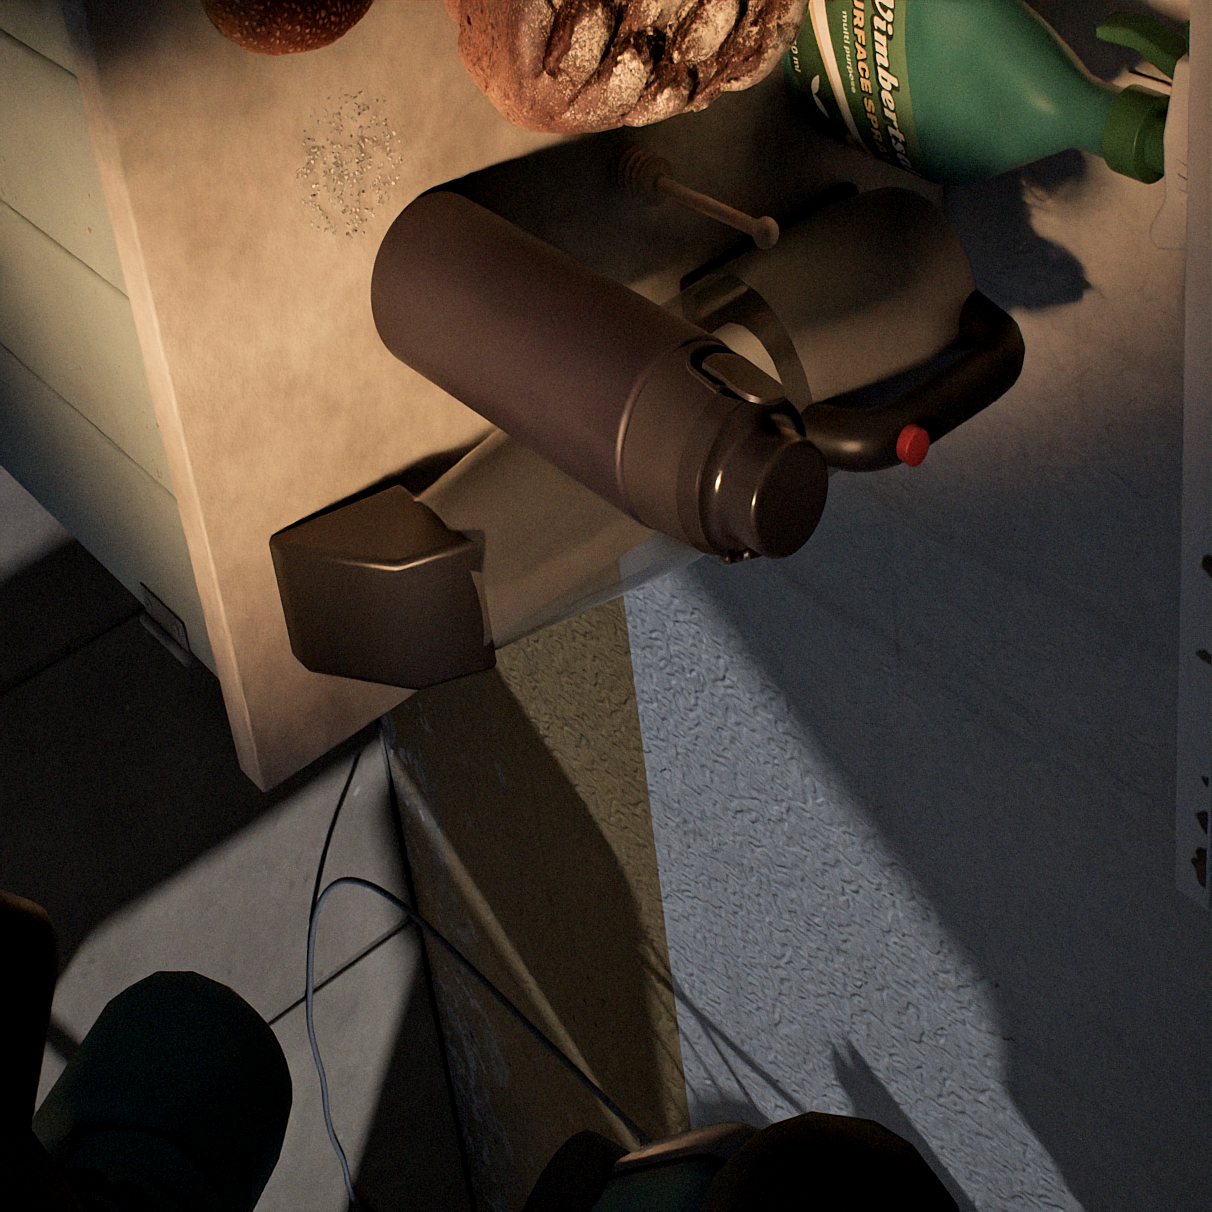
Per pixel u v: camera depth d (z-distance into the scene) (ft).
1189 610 2.683
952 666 4.520
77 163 3.201
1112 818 4.271
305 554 3.225
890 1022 5.274
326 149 3.119
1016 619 4.285
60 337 3.574
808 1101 5.783
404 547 3.185
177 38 2.917
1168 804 4.115
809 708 5.043
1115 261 3.699
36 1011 0.457
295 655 3.360
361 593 3.213
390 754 7.352
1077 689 4.211
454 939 7.508
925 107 3.354
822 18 3.455
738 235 3.686
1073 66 3.199
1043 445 4.027
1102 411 3.863
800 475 2.714
